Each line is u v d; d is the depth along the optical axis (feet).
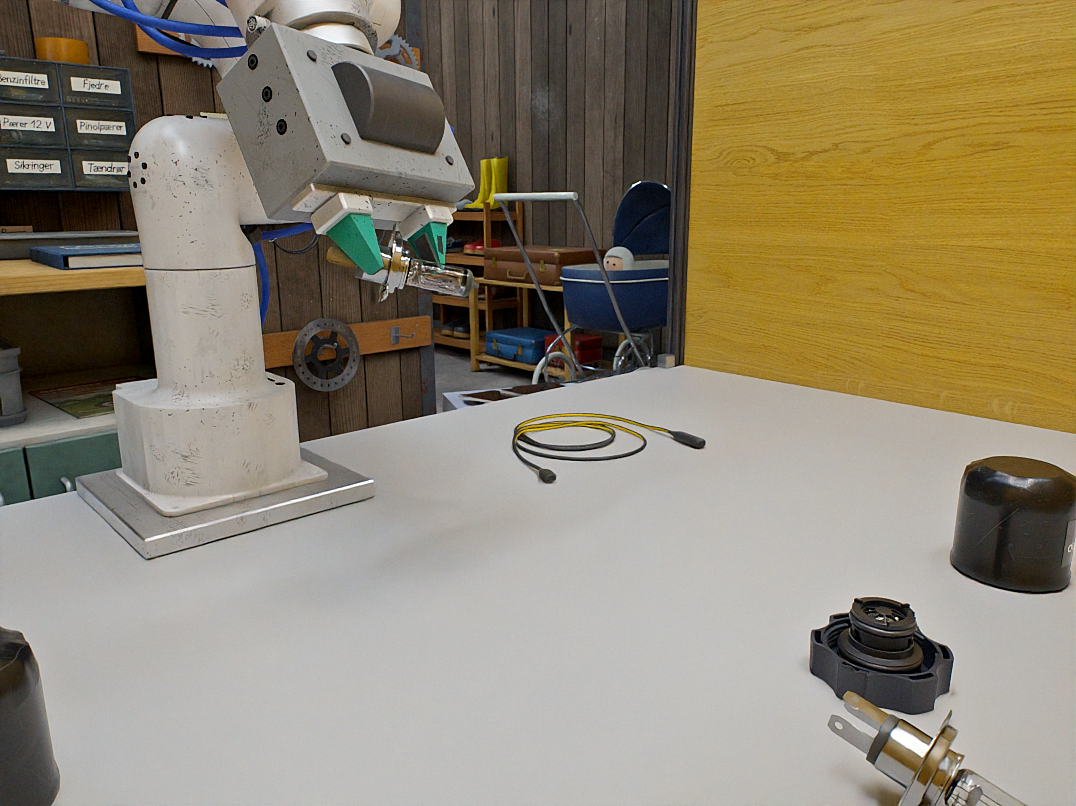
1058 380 2.758
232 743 1.205
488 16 16.464
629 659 1.415
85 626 1.542
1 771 0.998
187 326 1.976
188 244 1.929
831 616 1.438
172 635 1.506
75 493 2.248
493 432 2.809
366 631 1.514
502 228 17.240
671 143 13.680
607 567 1.770
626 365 15.125
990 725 1.235
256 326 2.096
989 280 2.864
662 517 2.046
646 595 1.643
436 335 17.954
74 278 4.218
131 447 2.084
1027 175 2.726
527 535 1.942
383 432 2.818
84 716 1.272
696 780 1.121
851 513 2.065
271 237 2.237
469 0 16.813
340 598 1.640
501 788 1.108
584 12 14.605
